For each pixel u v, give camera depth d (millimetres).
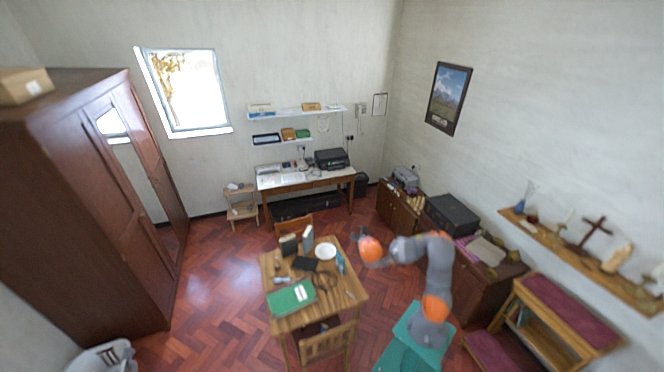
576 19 1540
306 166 3470
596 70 1492
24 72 1439
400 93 3351
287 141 3162
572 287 1804
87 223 1553
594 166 1569
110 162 1823
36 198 1394
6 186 1323
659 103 1303
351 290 1905
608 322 1656
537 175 1885
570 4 1556
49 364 1807
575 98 1599
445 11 2423
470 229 2325
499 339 2338
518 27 1840
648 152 1362
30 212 1421
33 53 2178
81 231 1567
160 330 2276
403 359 2027
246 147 3266
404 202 3043
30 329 1718
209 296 2614
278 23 2662
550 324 1709
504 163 2118
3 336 1558
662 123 1304
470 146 2420
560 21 1611
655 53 1290
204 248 3151
